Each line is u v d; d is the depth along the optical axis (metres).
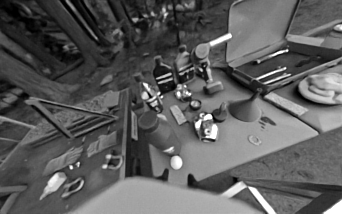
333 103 0.293
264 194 0.684
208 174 0.290
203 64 0.433
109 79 2.533
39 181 0.583
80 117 0.766
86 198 0.451
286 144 0.284
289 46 0.491
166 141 0.209
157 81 0.514
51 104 0.481
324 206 0.209
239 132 0.338
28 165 0.695
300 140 0.282
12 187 0.534
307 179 0.674
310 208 0.225
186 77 0.551
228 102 0.428
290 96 0.369
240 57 0.503
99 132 0.710
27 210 0.491
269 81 0.400
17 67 2.047
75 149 0.637
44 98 2.485
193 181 0.100
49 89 2.459
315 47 0.417
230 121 0.372
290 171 0.720
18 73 2.054
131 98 0.970
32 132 0.805
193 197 0.051
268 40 0.495
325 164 0.695
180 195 0.050
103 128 0.726
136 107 1.639
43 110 0.478
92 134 0.717
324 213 0.199
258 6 0.401
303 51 0.452
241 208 0.052
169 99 0.548
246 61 0.525
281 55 0.485
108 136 0.624
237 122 0.362
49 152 0.722
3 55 1.912
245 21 0.423
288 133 0.298
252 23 0.433
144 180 0.069
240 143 0.316
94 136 0.698
